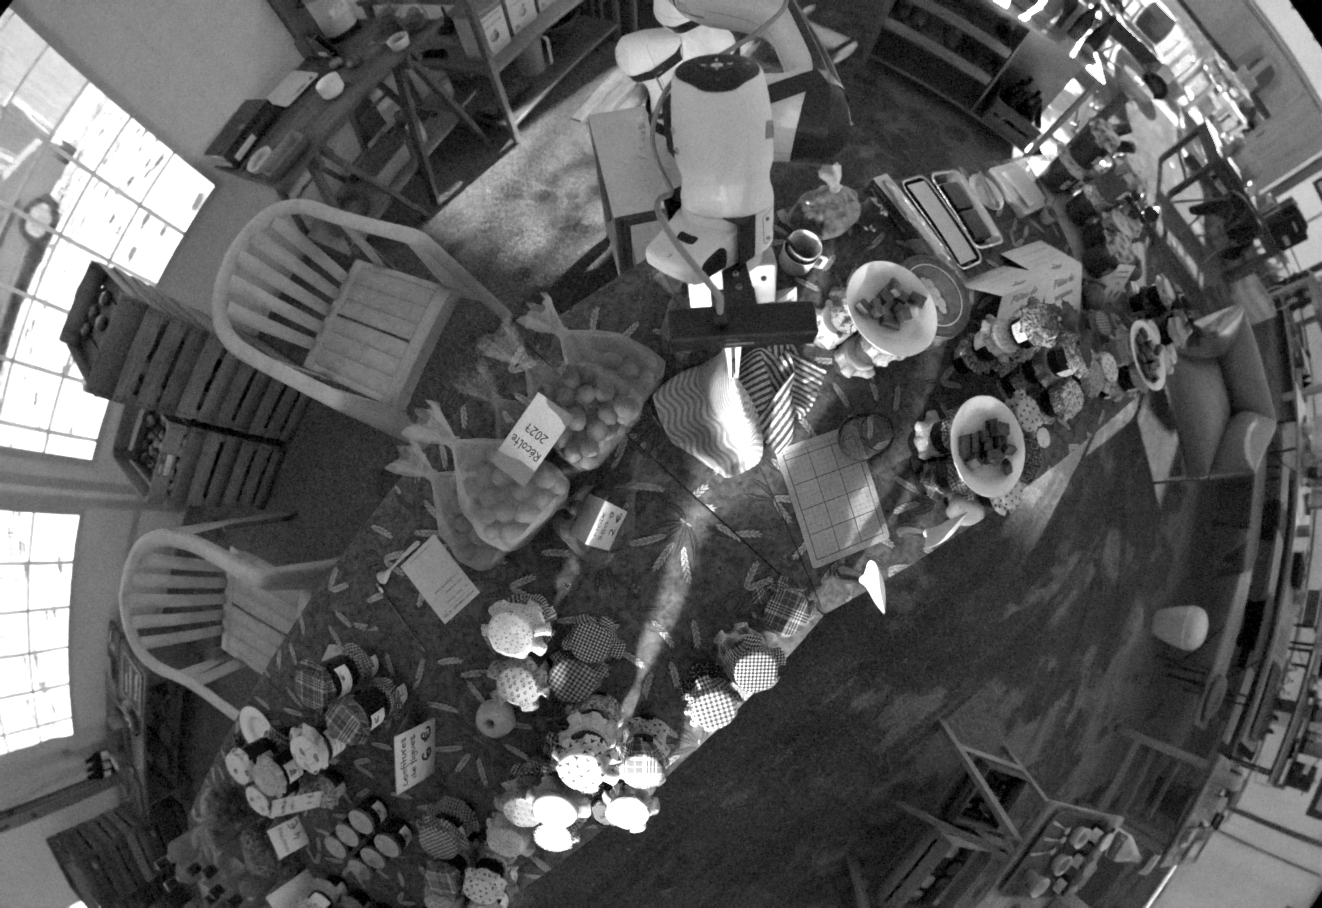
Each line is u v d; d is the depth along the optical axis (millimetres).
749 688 675
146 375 849
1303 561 753
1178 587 1571
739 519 872
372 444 1657
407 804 814
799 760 1543
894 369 898
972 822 1233
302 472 1649
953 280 826
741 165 329
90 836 668
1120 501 1622
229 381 1201
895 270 725
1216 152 1135
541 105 1803
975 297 915
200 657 1555
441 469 882
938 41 1619
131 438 1183
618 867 1499
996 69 1405
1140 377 725
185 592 1597
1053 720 1530
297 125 986
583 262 1718
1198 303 1741
